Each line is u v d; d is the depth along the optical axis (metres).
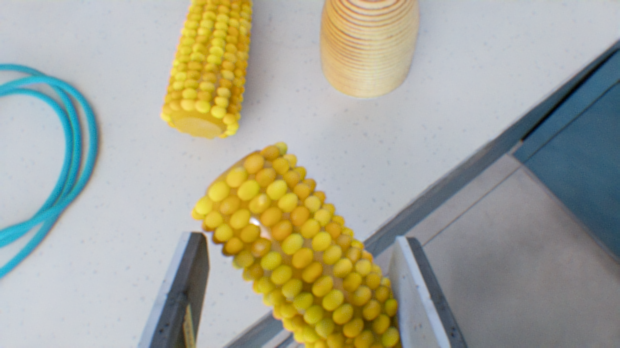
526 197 1.142
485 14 0.287
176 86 0.234
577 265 1.073
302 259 0.142
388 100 0.271
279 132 0.270
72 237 0.258
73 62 0.302
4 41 0.315
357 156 0.260
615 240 0.939
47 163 0.276
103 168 0.272
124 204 0.262
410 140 0.261
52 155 0.278
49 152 0.279
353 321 0.145
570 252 1.085
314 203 0.150
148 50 0.300
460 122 0.262
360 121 0.268
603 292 1.046
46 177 0.273
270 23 0.299
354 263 0.153
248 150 0.268
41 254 0.256
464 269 1.093
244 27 0.264
